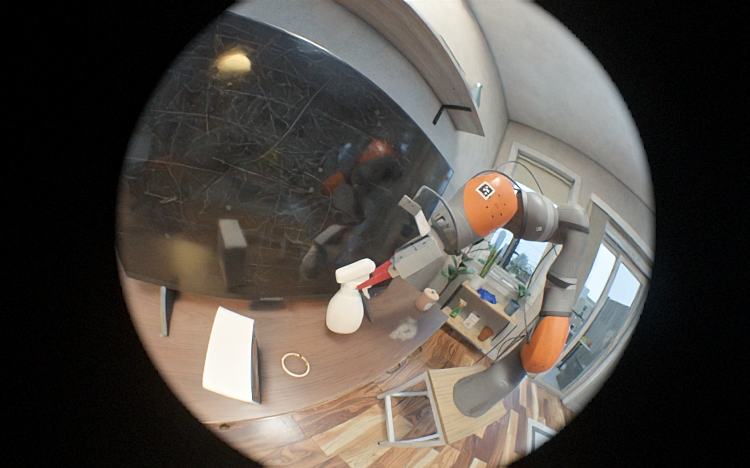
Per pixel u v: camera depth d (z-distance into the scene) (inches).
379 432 10.36
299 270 13.11
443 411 8.70
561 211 10.53
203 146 3.61
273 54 3.19
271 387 5.10
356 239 16.03
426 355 40.15
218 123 3.71
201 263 5.76
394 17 5.81
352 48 10.03
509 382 7.69
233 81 2.75
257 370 5.53
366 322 19.88
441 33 12.09
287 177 8.96
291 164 8.71
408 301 29.94
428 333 22.37
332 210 12.66
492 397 7.48
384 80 15.60
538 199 9.99
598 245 17.74
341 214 13.43
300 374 8.16
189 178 3.58
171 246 3.16
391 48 12.16
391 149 13.23
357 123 10.05
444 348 45.71
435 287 72.07
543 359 5.38
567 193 36.14
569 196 34.69
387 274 11.90
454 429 5.20
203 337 3.94
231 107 3.79
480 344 42.01
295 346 10.94
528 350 8.10
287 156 8.25
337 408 14.47
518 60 16.08
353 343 15.30
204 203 5.11
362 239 16.58
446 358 40.35
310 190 10.58
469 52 18.07
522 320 40.45
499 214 10.12
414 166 16.12
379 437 8.96
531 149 46.40
